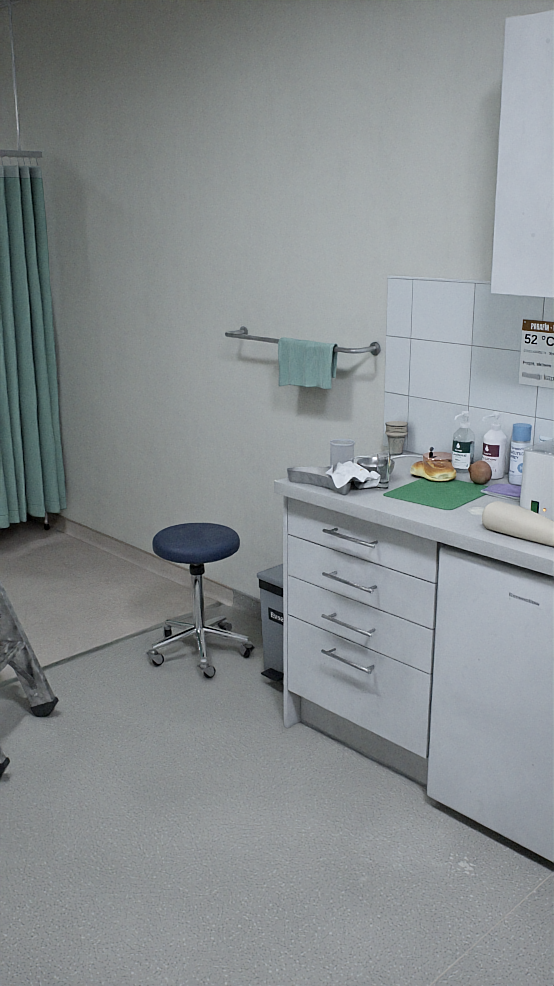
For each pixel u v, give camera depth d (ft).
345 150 10.471
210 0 11.541
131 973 7.017
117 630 12.924
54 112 14.561
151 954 7.203
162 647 12.408
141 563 15.324
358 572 9.102
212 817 8.879
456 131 9.375
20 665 10.533
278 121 11.126
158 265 13.405
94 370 15.212
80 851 8.398
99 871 8.138
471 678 8.250
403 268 10.220
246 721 10.578
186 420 13.666
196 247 12.708
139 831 8.676
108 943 7.315
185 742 10.158
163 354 13.750
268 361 12.118
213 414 13.176
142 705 10.934
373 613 9.066
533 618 7.636
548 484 8.060
